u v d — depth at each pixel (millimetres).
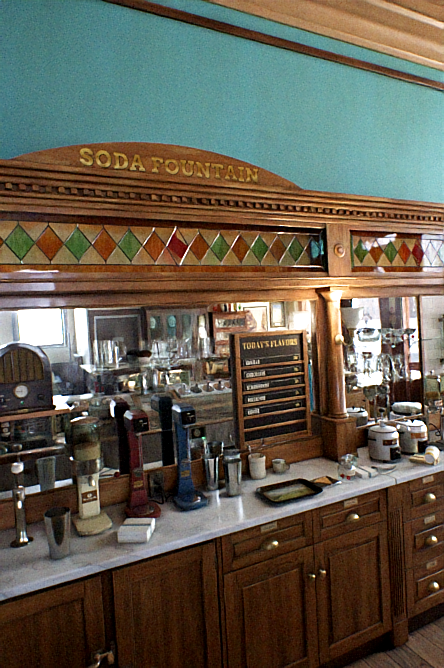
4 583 1528
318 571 2092
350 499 2177
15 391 1809
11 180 1771
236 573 1899
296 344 2623
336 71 2828
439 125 3255
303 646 2063
